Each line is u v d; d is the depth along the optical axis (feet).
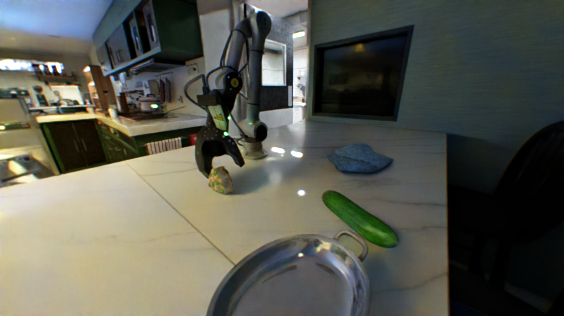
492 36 2.820
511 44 2.725
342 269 0.804
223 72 1.876
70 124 8.622
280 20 7.637
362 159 1.791
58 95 17.660
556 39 2.480
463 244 3.681
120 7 6.160
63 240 1.032
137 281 0.794
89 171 1.981
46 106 16.961
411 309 0.672
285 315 0.656
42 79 17.203
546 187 2.128
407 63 3.556
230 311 0.662
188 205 1.333
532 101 2.728
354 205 1.071
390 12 3.535
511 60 2.760
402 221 1.123
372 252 0.912
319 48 4.685
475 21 2.891
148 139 5.185
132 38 6.732
